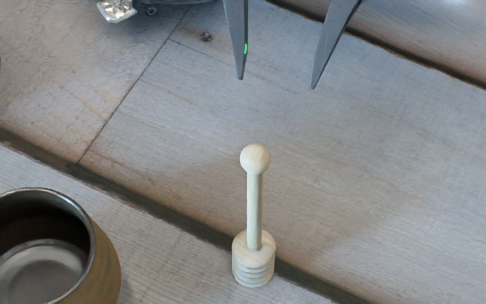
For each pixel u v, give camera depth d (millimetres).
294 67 574
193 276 509
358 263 514
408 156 546
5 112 555
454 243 521
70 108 558
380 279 510
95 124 553
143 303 501
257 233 472
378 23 591
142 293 503
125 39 582
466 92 568
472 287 508
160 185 534
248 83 568
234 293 504
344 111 560
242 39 479
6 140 546
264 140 550
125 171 538
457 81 572
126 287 505
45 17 589
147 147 546
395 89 568
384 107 562
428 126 556
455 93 568
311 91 566
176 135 550
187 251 515
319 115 558
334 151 547
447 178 540
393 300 504
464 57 580
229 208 528
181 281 507
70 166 539
